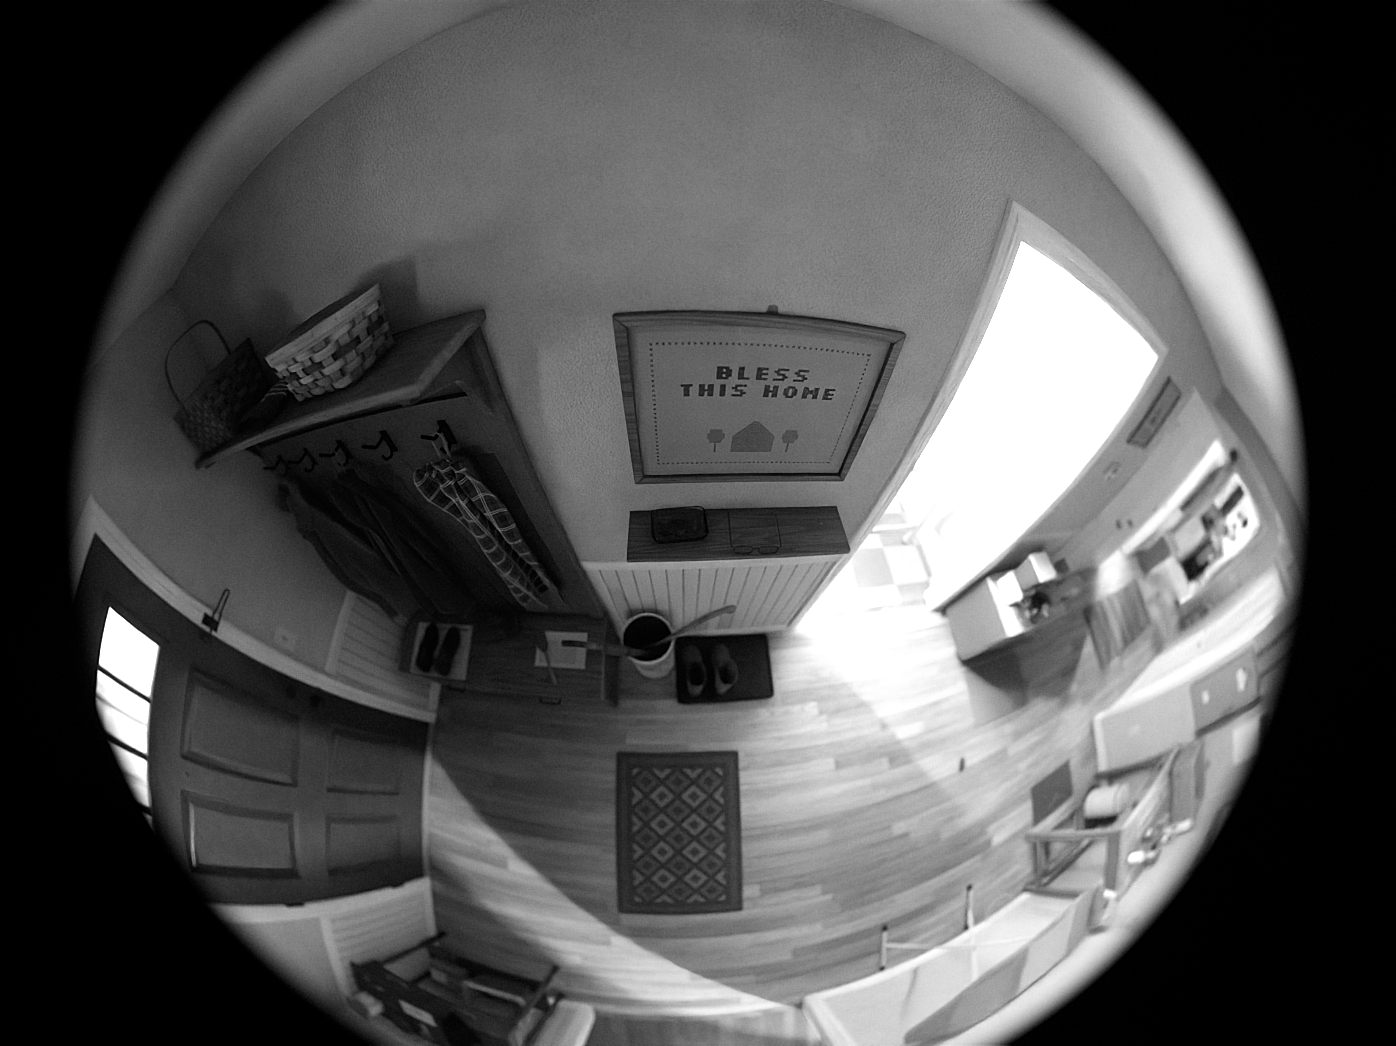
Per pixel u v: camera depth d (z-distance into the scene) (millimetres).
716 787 1442
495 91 205
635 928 916
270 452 592
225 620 414
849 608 2049
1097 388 758
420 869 876
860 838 1197
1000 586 1493
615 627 1832
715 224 431
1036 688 1539
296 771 513
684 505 995
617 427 761
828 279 498
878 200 370
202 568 350
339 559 871
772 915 959
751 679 1799
